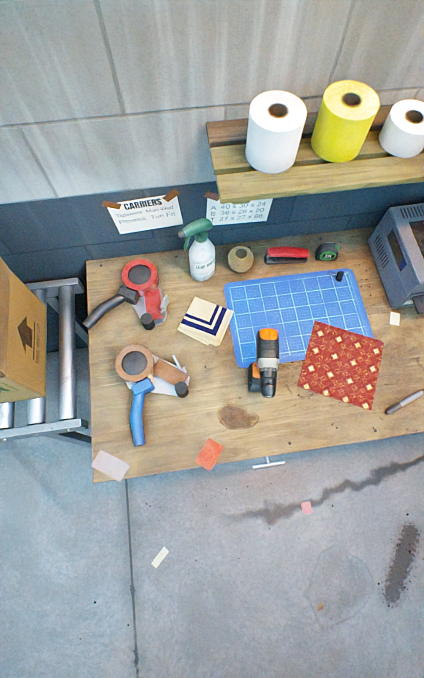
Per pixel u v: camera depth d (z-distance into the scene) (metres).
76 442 1.414
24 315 1.064
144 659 1.581
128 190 1.034
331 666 1.581
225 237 1.305
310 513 1.784
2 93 0.744
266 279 1.286
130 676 1.561
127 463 1.076
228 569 1.699
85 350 2.050
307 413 1.132
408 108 0.805
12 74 0.714
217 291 1.271
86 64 0.717
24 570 1.687
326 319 1.238
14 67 0.704
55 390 1.971
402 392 1.159
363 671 1.577
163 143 0.909
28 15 0.632
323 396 1.151
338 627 1.629
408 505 1.802
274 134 0.723
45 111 0.791
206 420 1.121
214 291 1.271
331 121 0.750
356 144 0.790
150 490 1.809
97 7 0.636
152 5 0.645
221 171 0.824
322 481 1.834
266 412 1.132
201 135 0.903
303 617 1.640
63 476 1.826
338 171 0.820
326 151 0.811
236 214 1.195
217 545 1.732
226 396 1.147
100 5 0.634
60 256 1.267
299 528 1.761
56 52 0.691
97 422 1.115
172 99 0.808
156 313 1.208
